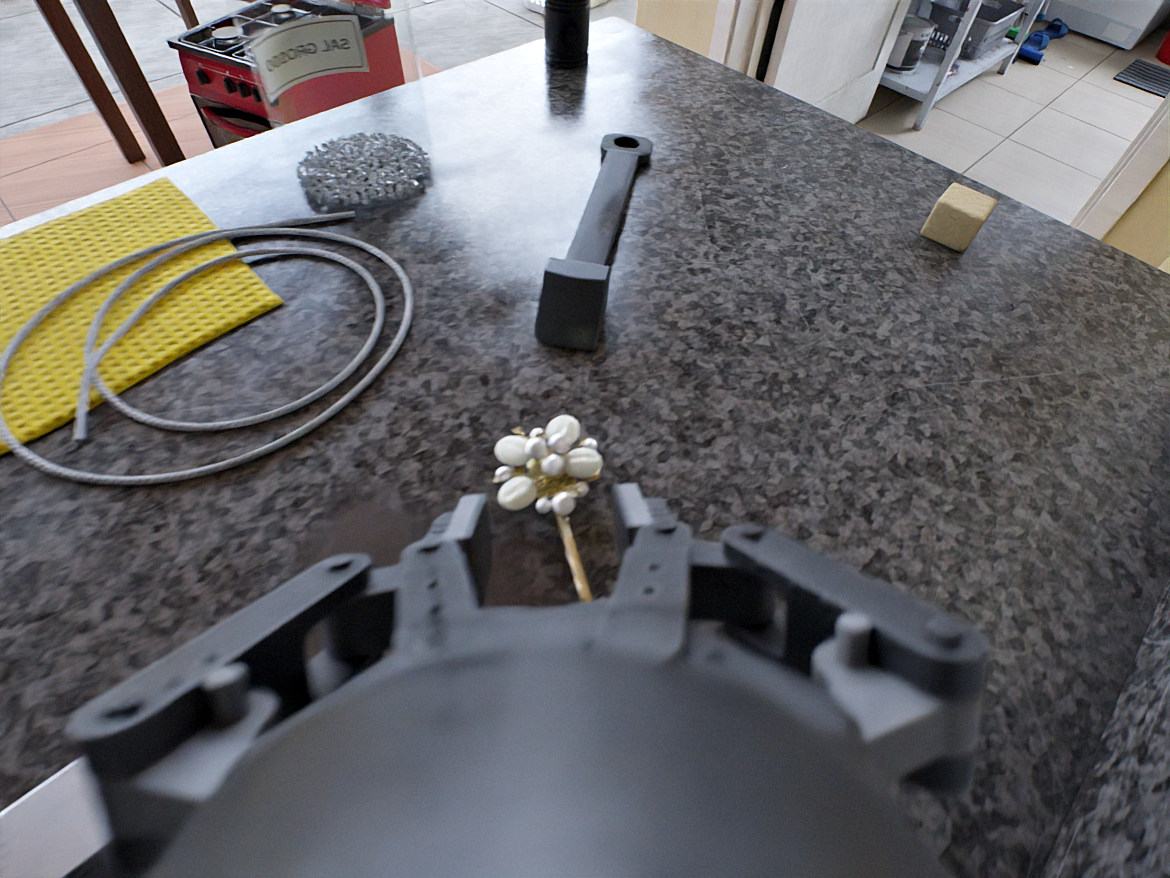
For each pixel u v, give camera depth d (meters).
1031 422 0.277
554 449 0.227
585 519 0.235
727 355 0.291
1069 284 0.341
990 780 0.188
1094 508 0.251
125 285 0.293
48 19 1.577
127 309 0.287
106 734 0.078
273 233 0.325
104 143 1.985
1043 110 2.528
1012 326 0.316
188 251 0.313
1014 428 0.274
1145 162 1.052
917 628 0.093
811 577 0.111
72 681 0.190
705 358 0.289
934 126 2.371
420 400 0.265
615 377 0.279
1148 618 0.223
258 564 0.217
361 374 0.272
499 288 0.311
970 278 0.338
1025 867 0.174
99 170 1.891
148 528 0.222
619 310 0.306
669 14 1.572
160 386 0.261
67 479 0.232
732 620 0.132
